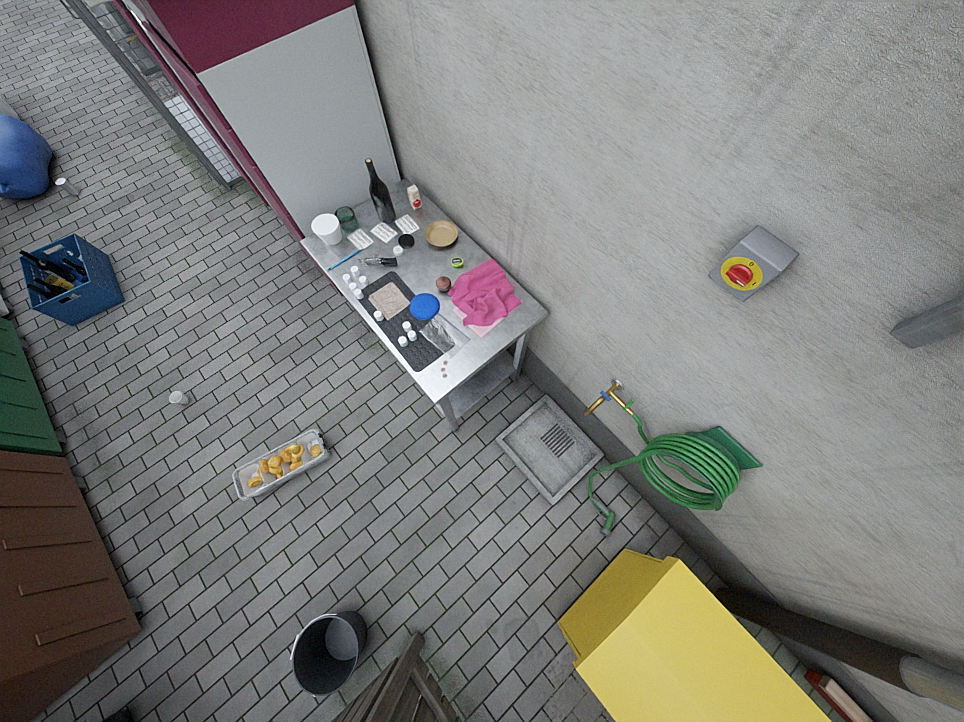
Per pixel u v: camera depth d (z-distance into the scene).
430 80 1.190
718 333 0.916
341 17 1.202
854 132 0.508
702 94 0.621
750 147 0.615
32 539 1.622
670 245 0.863
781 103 0.549
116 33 2.304
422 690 1.497
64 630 1.489
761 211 0.663
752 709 1.228
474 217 1.548
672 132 0.698
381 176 1.759
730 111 0.605
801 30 0.487
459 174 1.422
